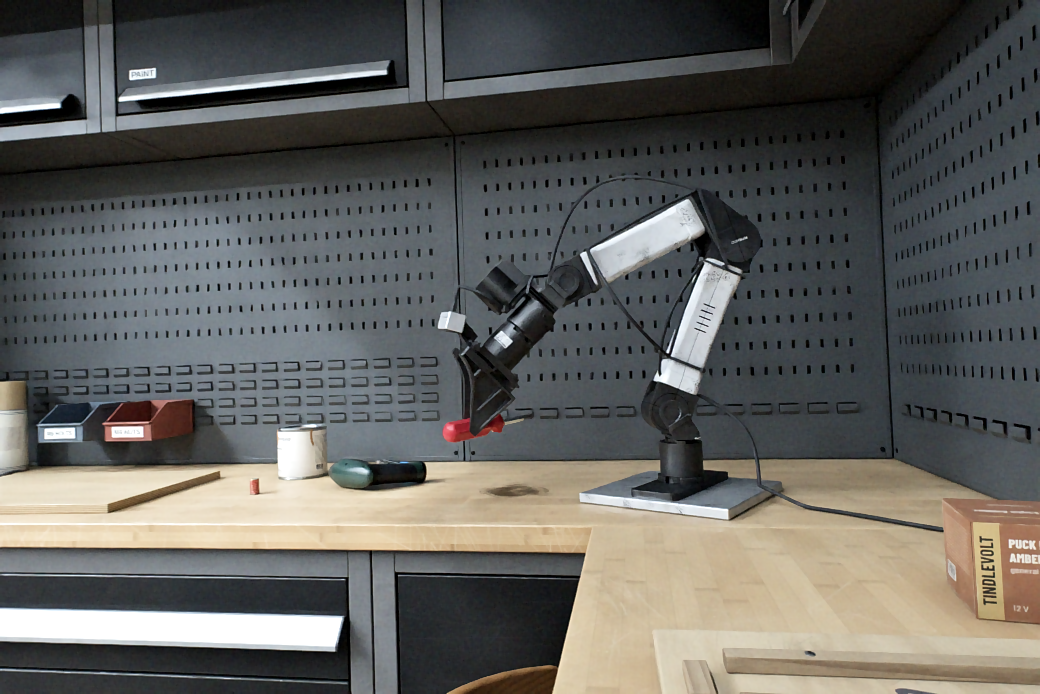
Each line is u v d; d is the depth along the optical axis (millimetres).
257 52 1316
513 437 1414
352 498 1082
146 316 1652
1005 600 525
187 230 1550
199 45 1337
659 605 578
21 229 1622
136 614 966
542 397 1405
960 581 568
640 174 1380
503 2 1236
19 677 1005
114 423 1405
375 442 1465
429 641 902
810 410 1312
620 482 1063
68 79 1385
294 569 935
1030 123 821
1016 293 862
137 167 1573
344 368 1480
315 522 926
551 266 1060
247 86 1286
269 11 1313
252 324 1518
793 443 1321
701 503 898
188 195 1551
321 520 937
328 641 898
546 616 877
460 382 1435
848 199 1313
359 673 916
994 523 528
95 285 1586
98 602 986
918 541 744
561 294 974
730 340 1344
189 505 1075
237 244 1528
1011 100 859
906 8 983
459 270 1441
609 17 1203
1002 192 886
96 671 987
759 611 558
